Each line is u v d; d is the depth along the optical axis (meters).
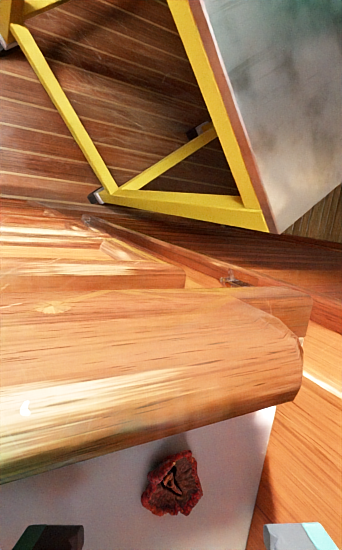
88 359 0.064
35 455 0.052
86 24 0.859
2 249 0.194
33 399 0.053
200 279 0.335
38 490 0.099
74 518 0.109
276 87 0.299
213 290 0.132
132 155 1.005
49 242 0.220
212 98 0.303
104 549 0.119
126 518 0.120
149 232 0.625
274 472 0.148
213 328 0.090
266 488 0.152
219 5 0.254
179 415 0.066
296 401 0.138
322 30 0.310
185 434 0.125
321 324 0.233
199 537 0.145
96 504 0.112
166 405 0.064
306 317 0.145
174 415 0.065
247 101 0.288
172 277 0.171
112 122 0.952
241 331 0.090
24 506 0.098
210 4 0.250
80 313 0.088
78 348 0.068
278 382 0.080
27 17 0.642
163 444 0.121
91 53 0.882
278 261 0.462
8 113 0.822
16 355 0.062
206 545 0.149
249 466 0.151
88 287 0.150
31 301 0.093
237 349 0.079
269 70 0.291
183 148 0.860
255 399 0.077
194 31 0.271
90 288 0.150
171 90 1.017
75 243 0.229
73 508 0.107
